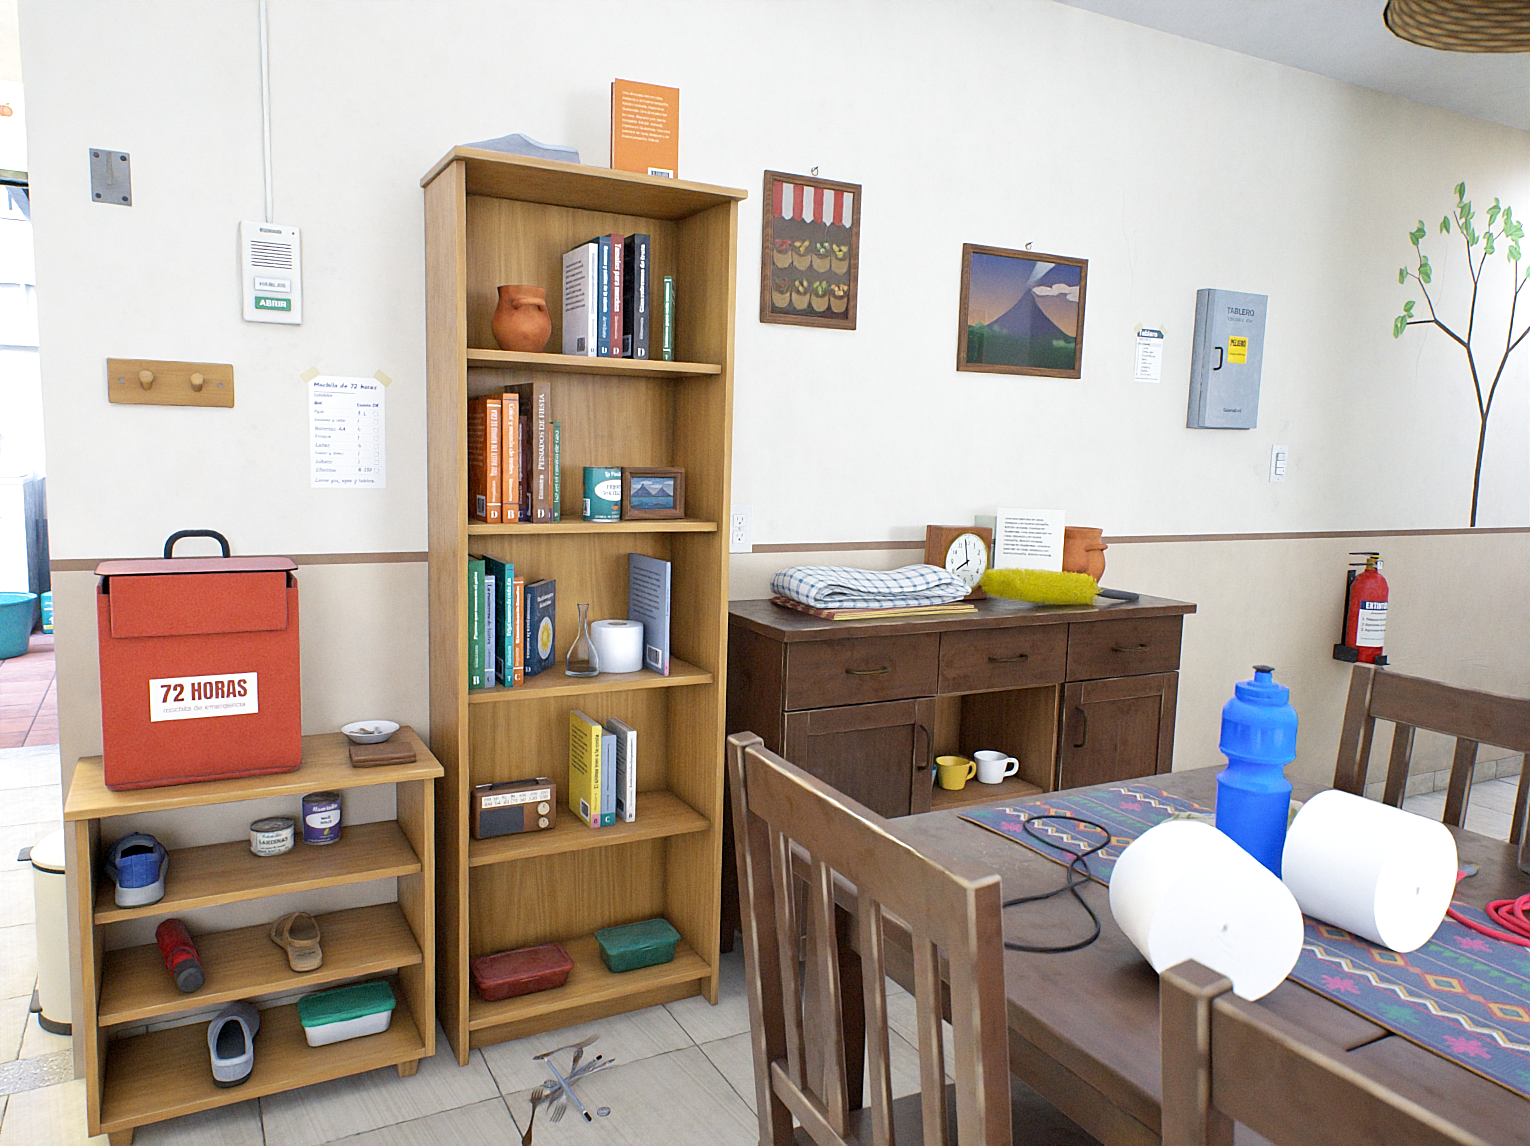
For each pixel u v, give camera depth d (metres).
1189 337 3.202
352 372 2.139
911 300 2.731
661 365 2.170
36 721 4.501
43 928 2.199
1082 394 3.035
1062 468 3.034
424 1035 2.078
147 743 1.823
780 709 2.263
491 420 2.064
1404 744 1.578
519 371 2.281
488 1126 1.951
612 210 2.309
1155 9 2.860
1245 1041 0.613
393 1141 1.905
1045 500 3.019
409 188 2.148
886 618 2.379
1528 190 3.891
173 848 2.094
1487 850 1.353
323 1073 1.987
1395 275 3.608
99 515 1.971
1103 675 2.661
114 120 1.911
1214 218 3.189
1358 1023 0.930
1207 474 3.308
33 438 6.705
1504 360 3.951
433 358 2.132
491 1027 2.202
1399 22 1.005
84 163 1.898
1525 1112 0.813
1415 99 3.532
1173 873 0.944
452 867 2.132
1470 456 3.929
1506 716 1.463
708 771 2.353
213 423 2.037
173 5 1.931
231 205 2.009
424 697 2.282
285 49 2.019
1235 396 3.230
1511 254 3.890
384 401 2.172
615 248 2.137
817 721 2.285
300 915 2.219
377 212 2.126
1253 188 3.249
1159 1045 0.885
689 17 2.373
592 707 2.450
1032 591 2.581
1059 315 2.947
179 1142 1.891
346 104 2.078
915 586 2.465
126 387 1.951
